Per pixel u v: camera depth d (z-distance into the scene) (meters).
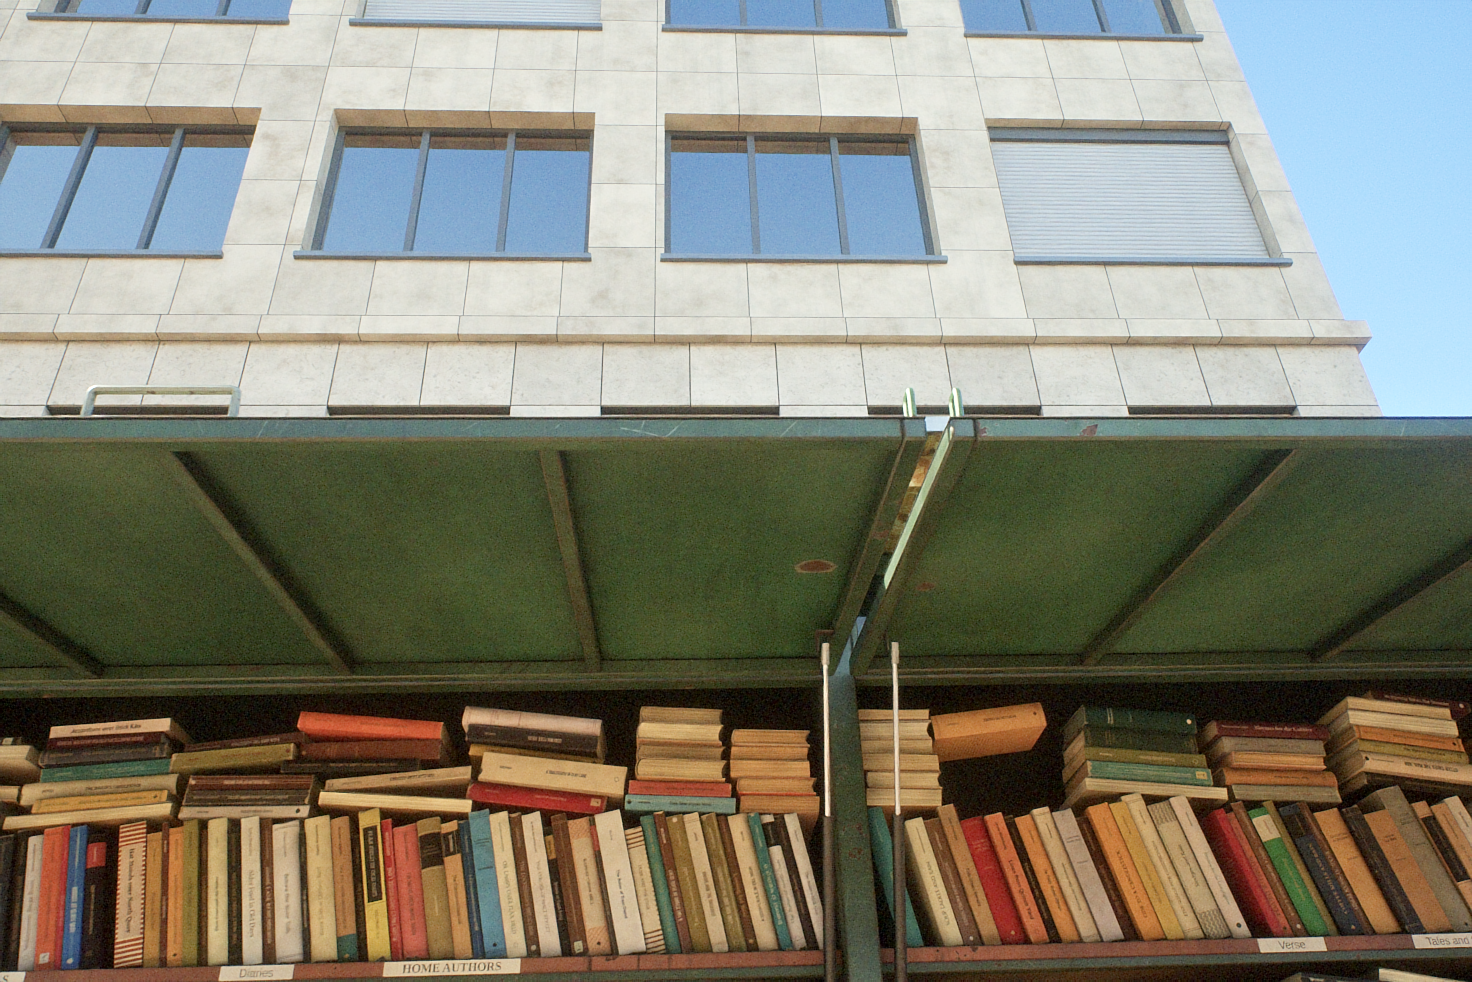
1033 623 1.715
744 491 1.296
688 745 1.857
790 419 1.152
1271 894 1.766
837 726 1.817
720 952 1.661
